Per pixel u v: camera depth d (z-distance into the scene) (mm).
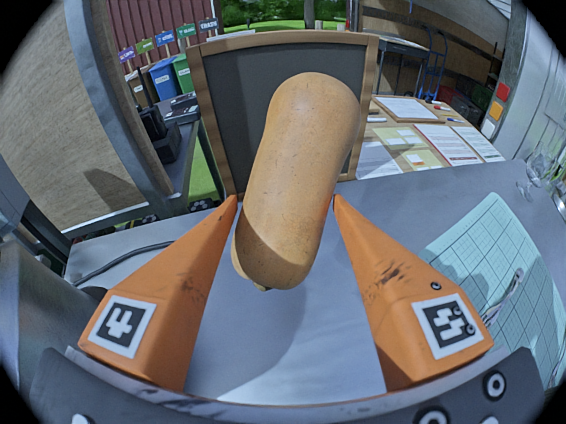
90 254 257
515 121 635
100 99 178
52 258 780
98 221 360
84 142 227
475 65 1883
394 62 1976
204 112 312
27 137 149
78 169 256
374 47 267
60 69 118
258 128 369
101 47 135
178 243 75
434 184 313
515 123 647
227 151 391
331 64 293
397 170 564
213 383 169
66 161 232
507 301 170
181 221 288
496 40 1357
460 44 1630
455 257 232
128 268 245
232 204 115
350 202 295
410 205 289
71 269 239
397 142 647
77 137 214
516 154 879
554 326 116
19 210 139
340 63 293
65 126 188
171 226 284
